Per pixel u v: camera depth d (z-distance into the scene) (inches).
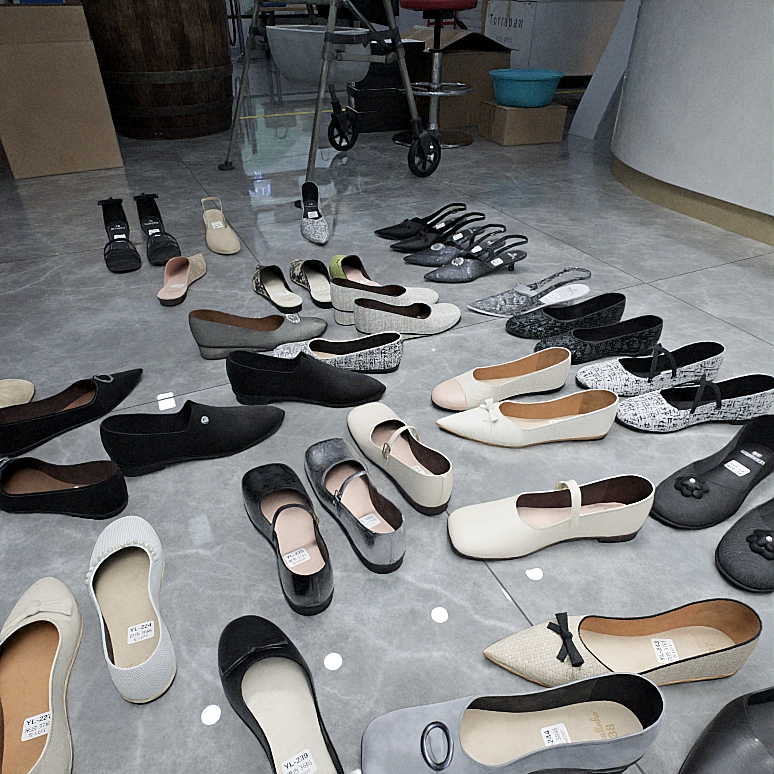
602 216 69.82
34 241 63.17
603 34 112.81
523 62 115.00
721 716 20.69
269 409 35.74
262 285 50.71
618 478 28.74
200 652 23.80
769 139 58.68
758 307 49.66
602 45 113.92
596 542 28.52
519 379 37.85
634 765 20.30
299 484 30.34
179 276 54.49
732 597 25.91
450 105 112.65
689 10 63.59
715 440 34.97
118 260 57.85
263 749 20.75
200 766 20.30
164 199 75.89
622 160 79.44
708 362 38.31
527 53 112.94
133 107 102.30
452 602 25.73
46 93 80.76
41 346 44.42
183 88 101.73
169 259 57.35
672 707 21.94
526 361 39.69
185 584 26.54
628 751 18.58
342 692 22.43
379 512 29.38
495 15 125.35
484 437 34.48
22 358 42.97
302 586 23.71
